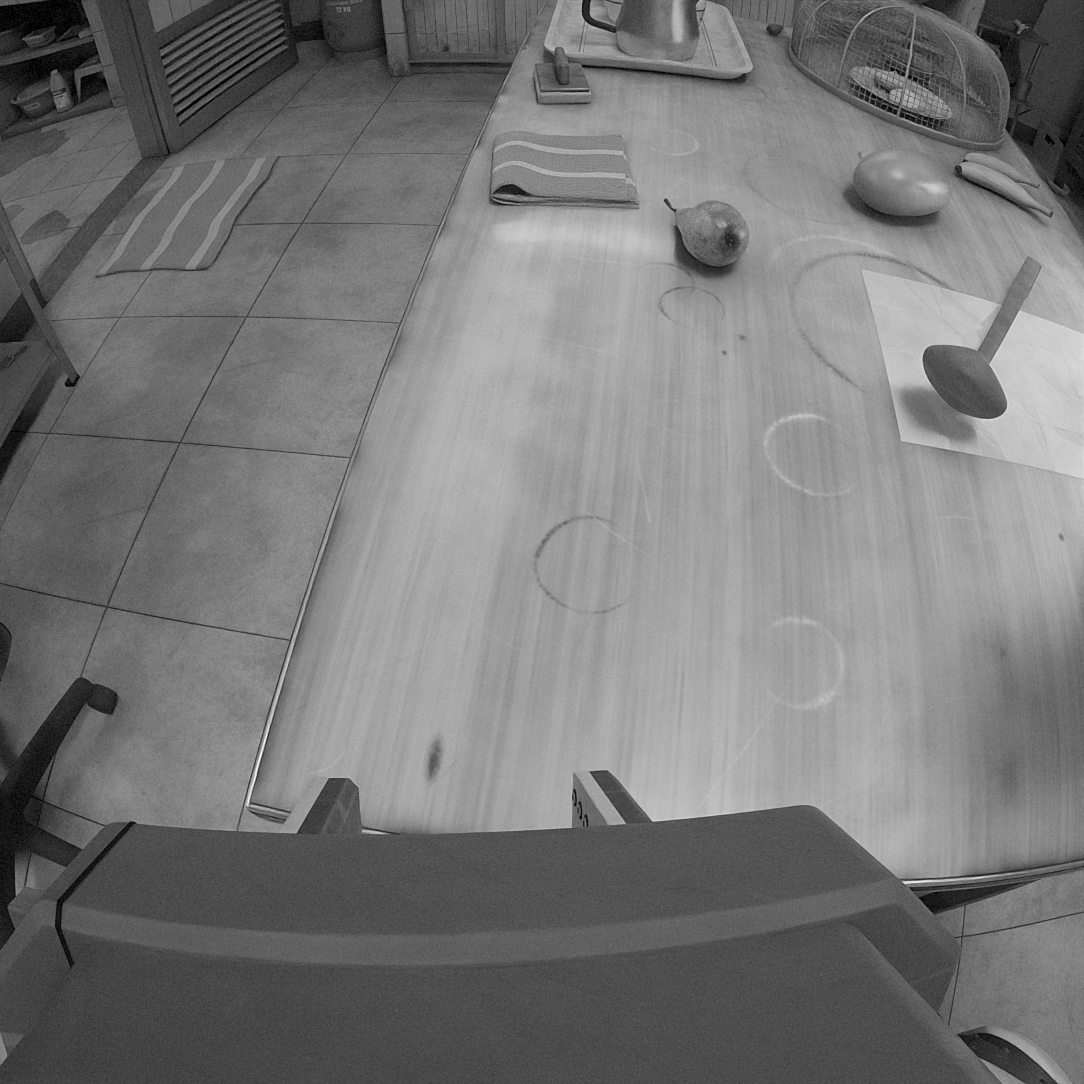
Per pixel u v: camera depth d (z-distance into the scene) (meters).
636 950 0.063
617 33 0.853
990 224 0.684
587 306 0.580
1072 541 0.460
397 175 2.020
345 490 0.487
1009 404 0.531
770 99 0.811
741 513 0.474
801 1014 0.051
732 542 0.463
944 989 0.069
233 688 1.204
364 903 0.067
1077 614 0.428
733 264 0.612
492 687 0.415
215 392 1.565
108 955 0.055
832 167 0.718
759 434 0.509
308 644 0.429
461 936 0.062
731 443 0.505
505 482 0.489
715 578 0.450
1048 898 0.949
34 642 1.243
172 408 1.545
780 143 0.741
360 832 0.141
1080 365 0.564
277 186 2.024
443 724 0.404
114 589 1.306
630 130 0.744
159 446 1.488
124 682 1.205
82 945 0.057
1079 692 0.398
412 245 1.824
